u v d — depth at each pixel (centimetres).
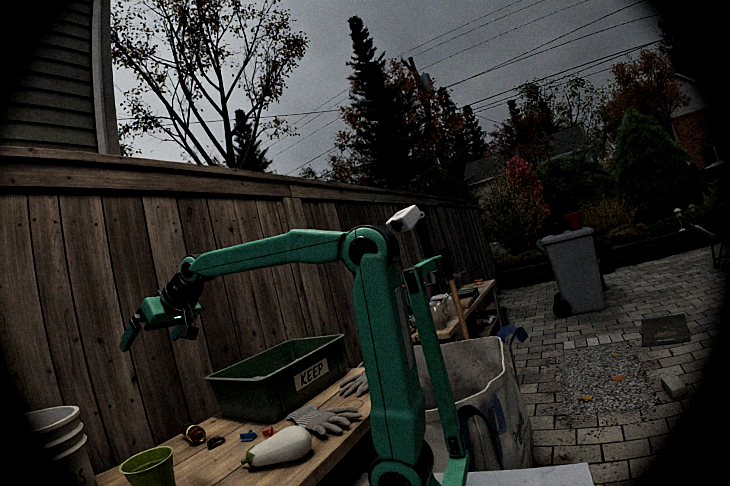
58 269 90.5
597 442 148.8
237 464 75.6
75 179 99.0
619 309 329.5
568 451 150.7
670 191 597.5
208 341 126.8
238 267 54.1
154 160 123.6
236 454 81.0
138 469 64.1
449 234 439.8
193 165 138.2
